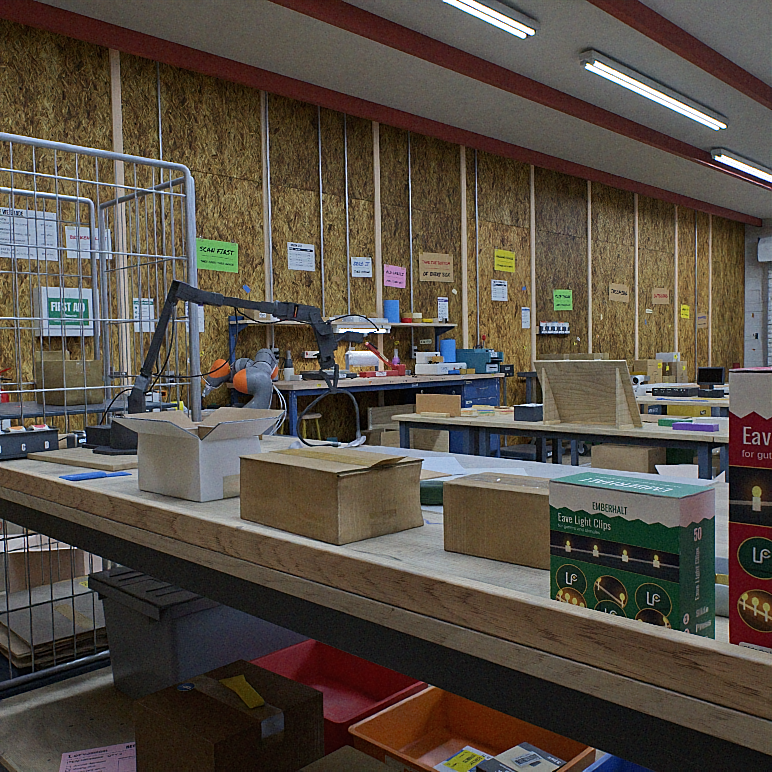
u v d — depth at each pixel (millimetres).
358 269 6763
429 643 774
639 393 5526
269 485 1130
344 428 6689
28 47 4756
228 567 970
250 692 1372
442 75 5866
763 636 559
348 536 1017
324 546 847
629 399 3339
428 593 731
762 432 553
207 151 5667
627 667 589
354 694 1960
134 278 5283
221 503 1311
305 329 6358
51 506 1357
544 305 8840
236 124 5839
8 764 1669
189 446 1333
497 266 8189
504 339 8310
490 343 8136
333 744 1639
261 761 1291
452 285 7675
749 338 13126
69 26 4653
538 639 645
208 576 1060
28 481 1427
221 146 5750
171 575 1132
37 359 2689
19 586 3214
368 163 6823
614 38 5227
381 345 6961
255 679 1454
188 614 1809
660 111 6873
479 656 691
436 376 6331
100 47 5079
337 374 2019
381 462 1035
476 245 7901
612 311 9953
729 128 7456
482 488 929
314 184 6392
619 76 5656
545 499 873
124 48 4907
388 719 1659
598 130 7437
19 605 2577
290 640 2041
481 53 5446
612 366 3304
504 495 909
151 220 5363
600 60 5426
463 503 948
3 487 1522
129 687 1968
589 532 665
